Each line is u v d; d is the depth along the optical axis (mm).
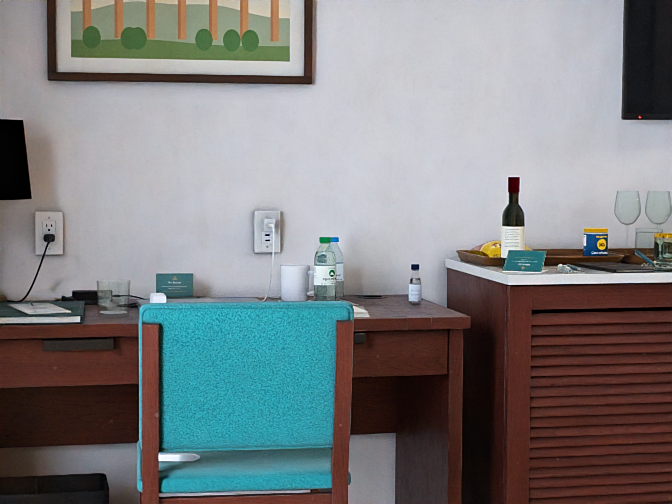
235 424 2962
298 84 3915
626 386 3597
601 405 3589
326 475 3019
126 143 3825
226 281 3911
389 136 3981
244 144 3894
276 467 3044
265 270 3932
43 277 3804
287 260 3943
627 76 4040
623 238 4154
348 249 3978
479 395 3739
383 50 3959
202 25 3834
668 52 4062
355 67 3946
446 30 3994
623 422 3596
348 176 3963
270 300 3805
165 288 3771
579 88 4091
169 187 3859
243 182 3901
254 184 3908
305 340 2939
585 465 3582
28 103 3763
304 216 3945
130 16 3792
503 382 3546
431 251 4031
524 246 3685
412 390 3817
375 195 3984
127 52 3797
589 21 4083
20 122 3575
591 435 3590
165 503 2975
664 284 3590
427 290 4037
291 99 3913
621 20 4104
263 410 2961
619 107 4122
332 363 2960
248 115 3891
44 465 3840
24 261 3790
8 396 3735
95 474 3715
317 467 3049
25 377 3265
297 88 3915
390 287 4013
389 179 3989
